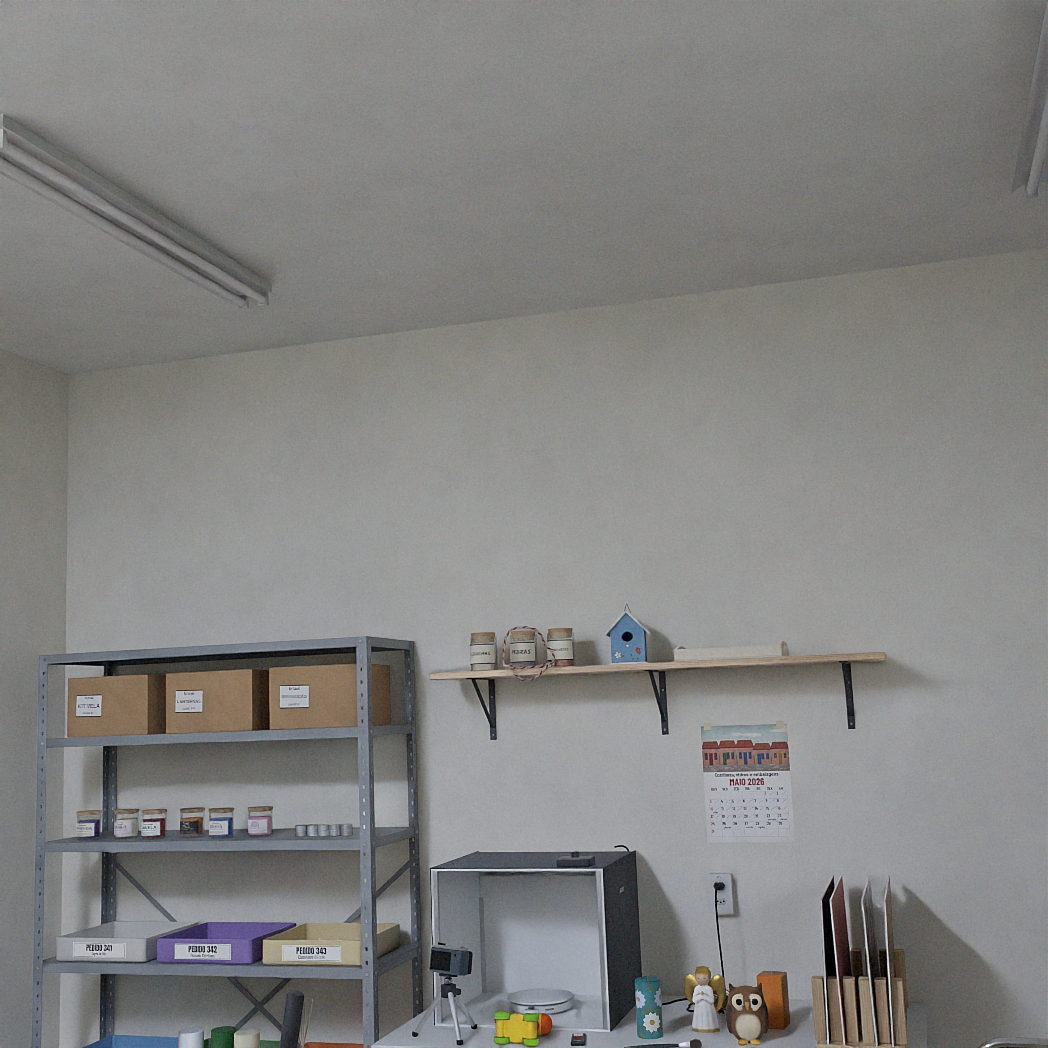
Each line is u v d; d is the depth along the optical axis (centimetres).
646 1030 351.4
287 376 470.9
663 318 431.9
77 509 490.2
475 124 299.7
